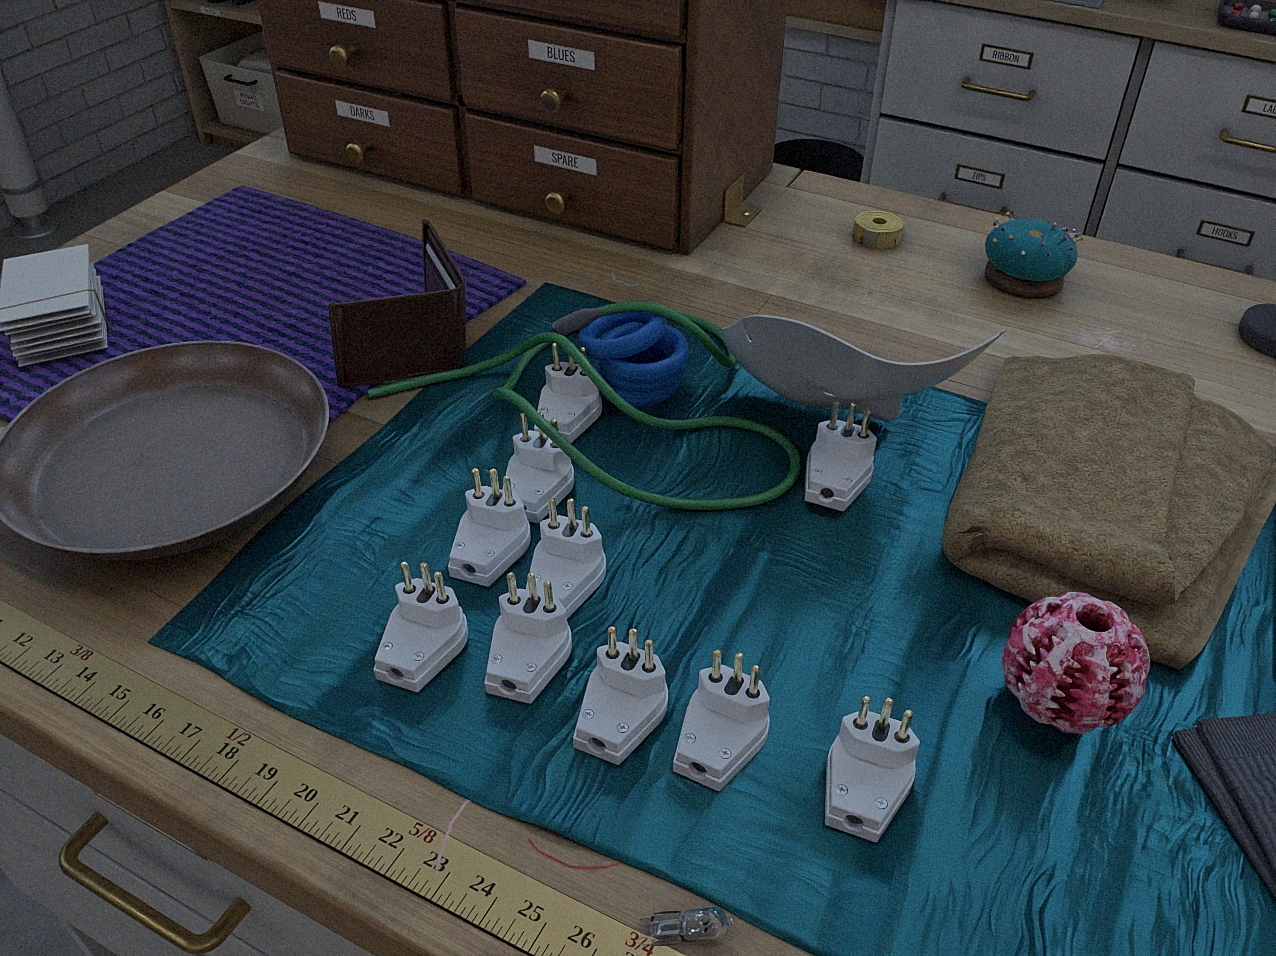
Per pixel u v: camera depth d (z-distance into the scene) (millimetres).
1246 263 1881
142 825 626
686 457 697
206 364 733
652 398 722
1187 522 619
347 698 548
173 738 529
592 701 528
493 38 847
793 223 943
